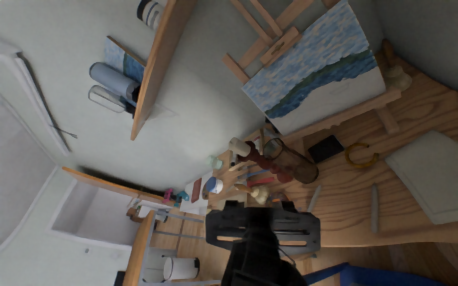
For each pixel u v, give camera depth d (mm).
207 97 652
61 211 1683
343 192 335
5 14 358
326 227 333
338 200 337
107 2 346
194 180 1589
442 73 224
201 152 1082
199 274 1688
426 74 264
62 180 1805
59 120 890
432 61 230
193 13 384
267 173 586
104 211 4917
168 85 613
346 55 254
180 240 2553
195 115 758
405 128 266
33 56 475
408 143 250
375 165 298
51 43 436
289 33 255
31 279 1168
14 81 588
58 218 1626
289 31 252
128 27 417
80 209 3814
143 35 441
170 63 526
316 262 817
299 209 412
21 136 999
